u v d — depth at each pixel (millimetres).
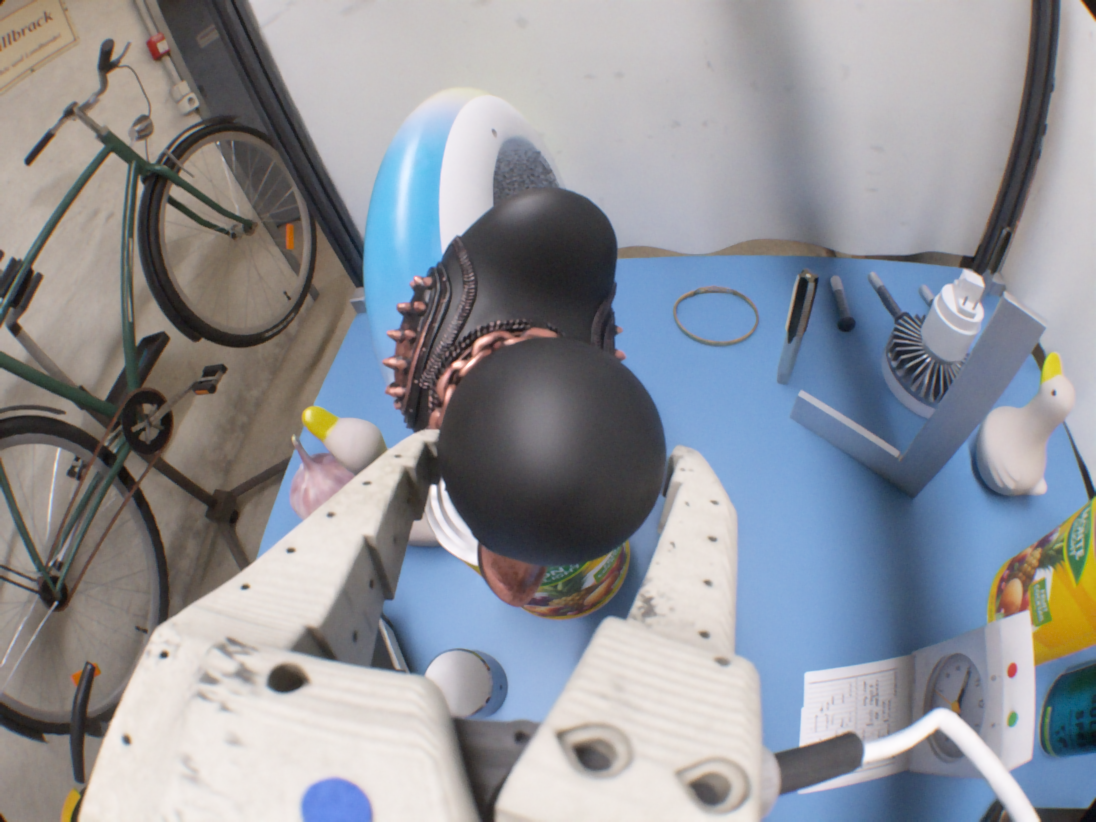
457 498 81
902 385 243
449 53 260
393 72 279
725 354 308
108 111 758
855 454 238
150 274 786
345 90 286
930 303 284
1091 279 151
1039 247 208
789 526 230
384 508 72
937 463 185
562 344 83
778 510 237
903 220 300
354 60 267
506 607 241
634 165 331
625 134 309
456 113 178
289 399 1626
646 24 226
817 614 198
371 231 169
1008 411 181
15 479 614
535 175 276
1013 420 172
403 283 167
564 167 332
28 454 667
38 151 478
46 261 691
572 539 72
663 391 302
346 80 279
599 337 126
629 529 77
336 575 58
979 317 187
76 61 541
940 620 170
